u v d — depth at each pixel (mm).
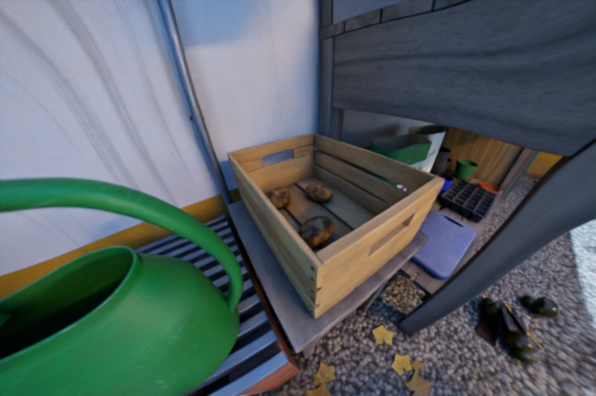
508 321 413
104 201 90
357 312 596
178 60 256
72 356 87
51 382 83
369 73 321
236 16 286
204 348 172
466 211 671
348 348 504
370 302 530
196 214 476
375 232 163
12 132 200
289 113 470
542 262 626
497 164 833
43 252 287
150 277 137
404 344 491
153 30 233
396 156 452
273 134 479
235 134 422
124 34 215
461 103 213
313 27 371
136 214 105
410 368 429
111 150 292
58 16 177
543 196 163
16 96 188
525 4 130
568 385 350
